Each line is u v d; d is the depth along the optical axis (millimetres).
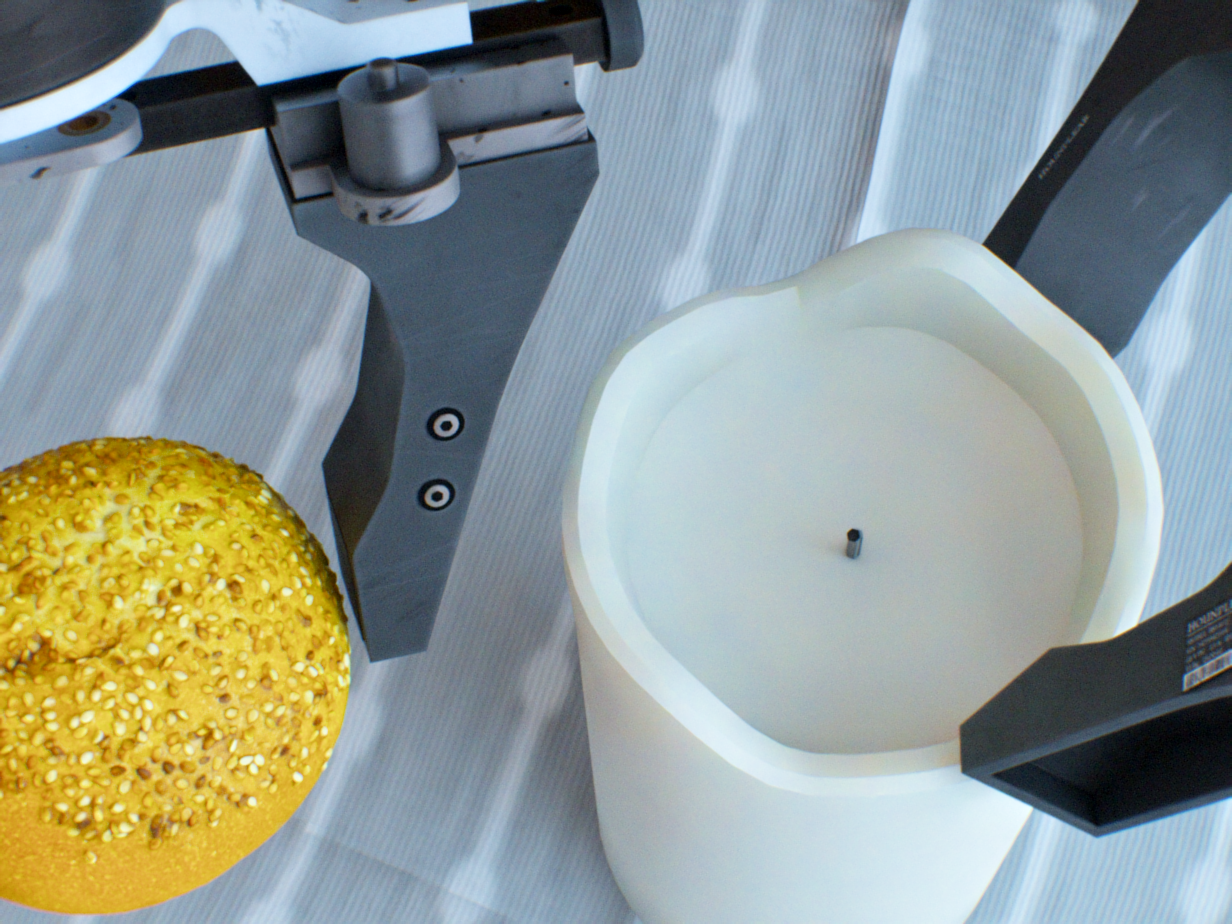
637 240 562
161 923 502
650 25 572
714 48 570
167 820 333
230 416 548
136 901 339
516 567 532
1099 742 330
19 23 274
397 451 337
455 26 314
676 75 570
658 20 572
